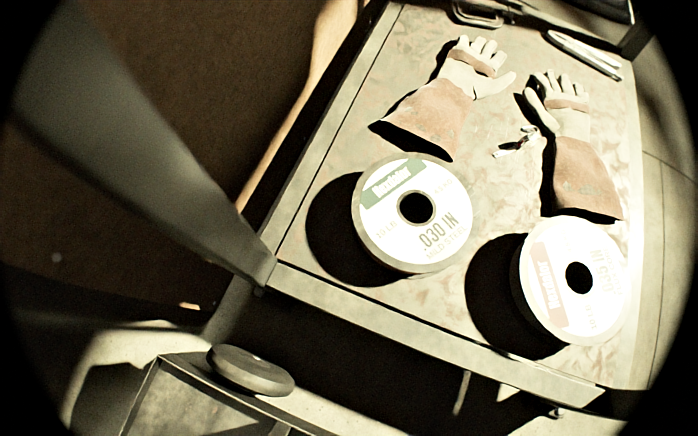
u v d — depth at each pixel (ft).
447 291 1.567
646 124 2.902
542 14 2.489
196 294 1.764
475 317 1.520
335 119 1.973
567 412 1.901
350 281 1.576
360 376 1.999
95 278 0.987
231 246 1.021
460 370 2.020
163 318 2.099
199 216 0.773
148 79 0.918
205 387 1.565
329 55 2.382
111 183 0.477
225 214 0.901
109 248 1.012
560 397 1.382
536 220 1.726
